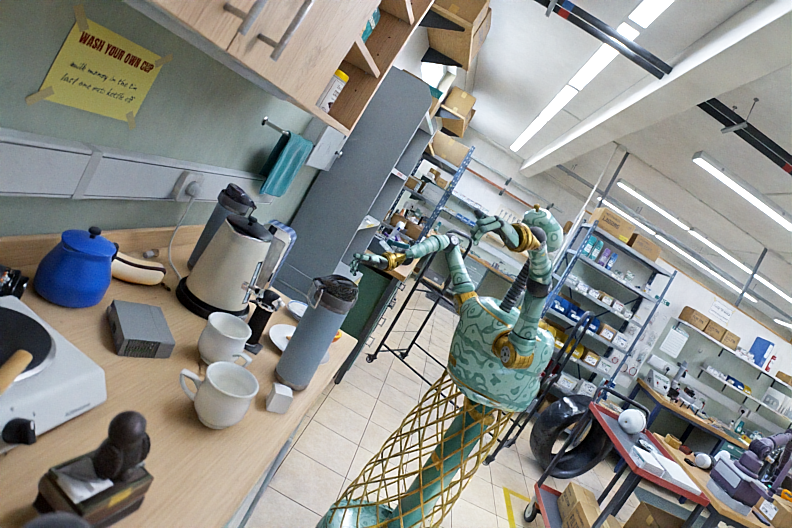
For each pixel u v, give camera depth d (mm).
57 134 601
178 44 755
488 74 4445
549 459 2880
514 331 1160
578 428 2312
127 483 369
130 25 628
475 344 1259
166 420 542
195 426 567
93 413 474
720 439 3649
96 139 684
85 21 546
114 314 638
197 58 828
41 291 585
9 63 475
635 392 4106
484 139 7703
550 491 2346
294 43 637
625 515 2904
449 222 7700
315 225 1942
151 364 625
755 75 1648
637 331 4137
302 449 1866
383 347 3678
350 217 1945
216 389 563
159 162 838
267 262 1129
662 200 5067
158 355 647
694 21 1912
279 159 1299
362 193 1945
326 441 2027
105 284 656
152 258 938
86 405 452
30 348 425
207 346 702
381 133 1942
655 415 3621
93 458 356
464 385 1286
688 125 2943
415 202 7468
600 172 5573
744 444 3611
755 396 4219
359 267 2656
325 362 969
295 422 719
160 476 456
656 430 4197
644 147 3856
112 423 356
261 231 925
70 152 605
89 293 626
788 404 3947
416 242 3932
